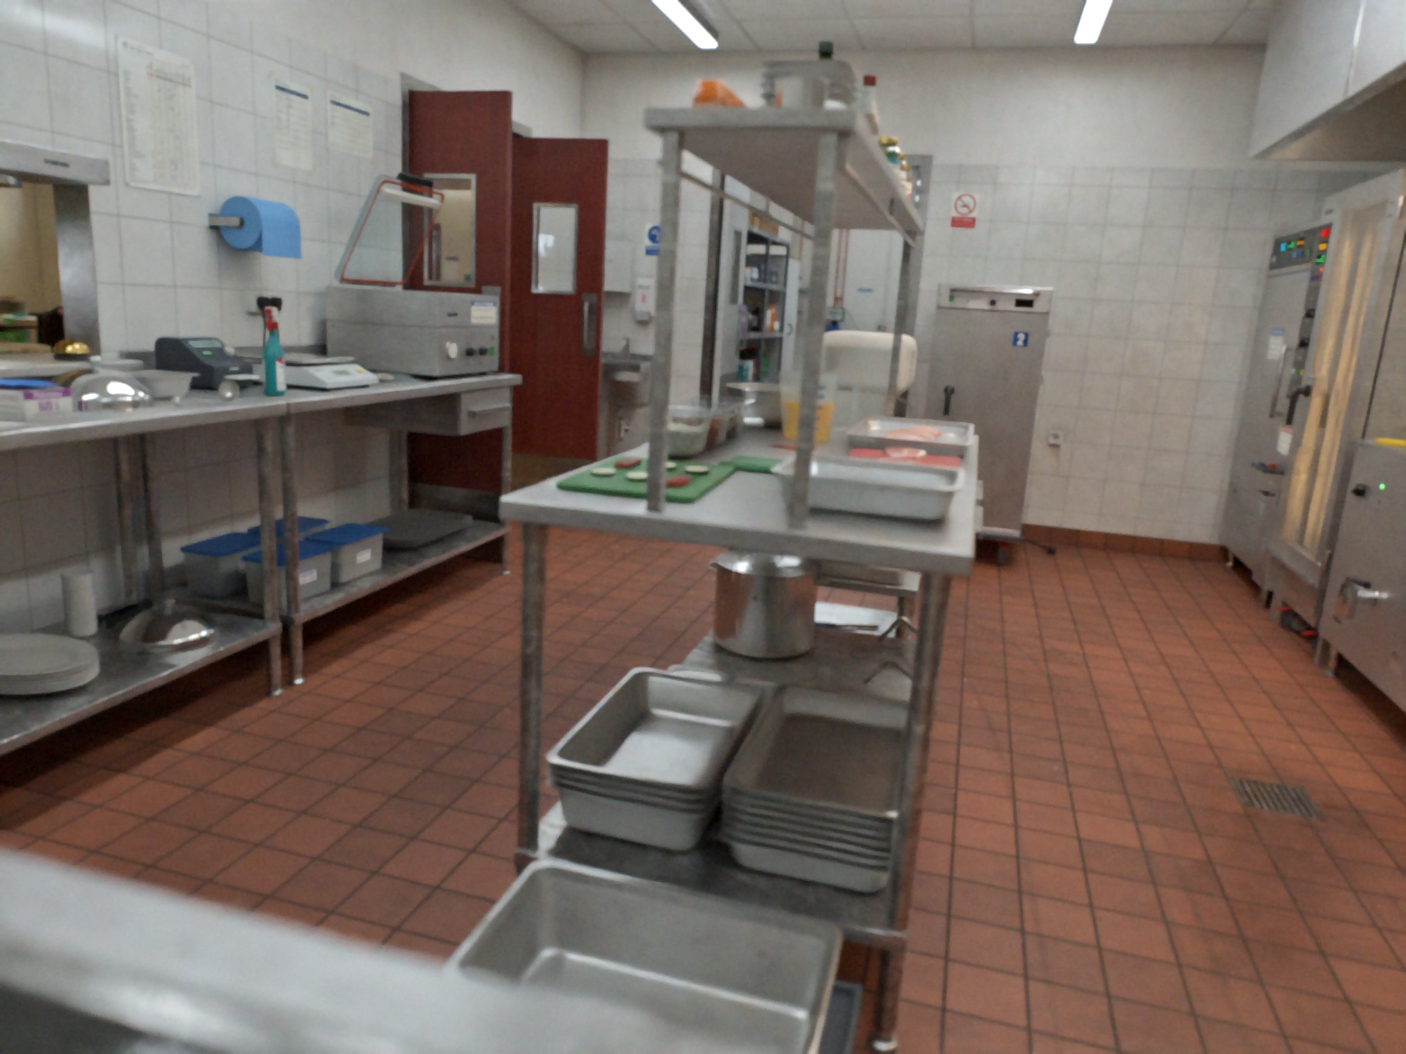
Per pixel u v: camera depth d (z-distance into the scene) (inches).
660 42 219.25
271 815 90.44
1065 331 214.94
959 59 210.25
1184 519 215.64
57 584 112.30
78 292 113.19
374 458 169.55
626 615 154.36
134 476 120.96
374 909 77.65
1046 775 107.77
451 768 101.39
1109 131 204.94
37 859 81.60
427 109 166.47
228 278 132.12
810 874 68.60
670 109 56.52
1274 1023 70.73
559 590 165.49
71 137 107.50
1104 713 126.21
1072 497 221.35
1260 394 195.13
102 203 112.18
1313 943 80.43
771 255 408.53
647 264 238.48
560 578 172.63
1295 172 197.07
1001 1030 68.41
